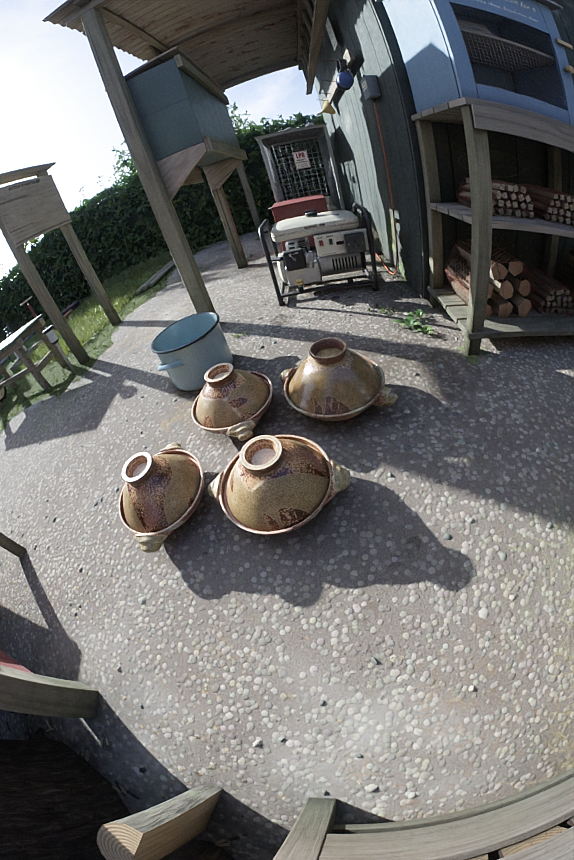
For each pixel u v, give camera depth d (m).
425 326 0.994
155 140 0.770
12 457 1.228
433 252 0.930
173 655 0.501
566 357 0.752
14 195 0.906
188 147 0.815
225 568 0.618
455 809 0.173
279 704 0.406
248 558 0.622
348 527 0.616
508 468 0.589
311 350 0.745
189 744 0.364
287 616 0.521
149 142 0.772
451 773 0.234
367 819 0.209
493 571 0.462
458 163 0.679
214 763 0.333
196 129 0.754
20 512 0.915
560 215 0.505
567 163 0.489
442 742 0.285
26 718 0.373
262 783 0.296
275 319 1.329
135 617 0.572
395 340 1.010
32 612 0.609
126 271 3.772
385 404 0.748
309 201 1.752
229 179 2.870
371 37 0.374
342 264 1.313
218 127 0.979
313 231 1.135
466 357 0.868
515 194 0.532
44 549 0.762
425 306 1.133
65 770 0.247
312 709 0.389
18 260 1.119
